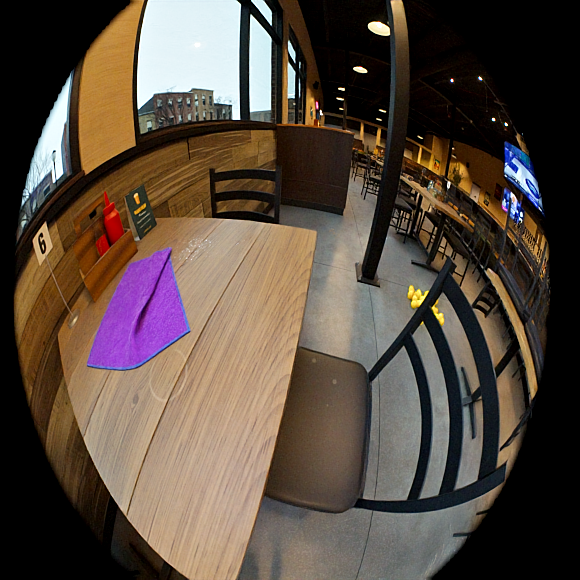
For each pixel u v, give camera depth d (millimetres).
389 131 855
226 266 351
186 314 266
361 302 1348
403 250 1964
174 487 104
